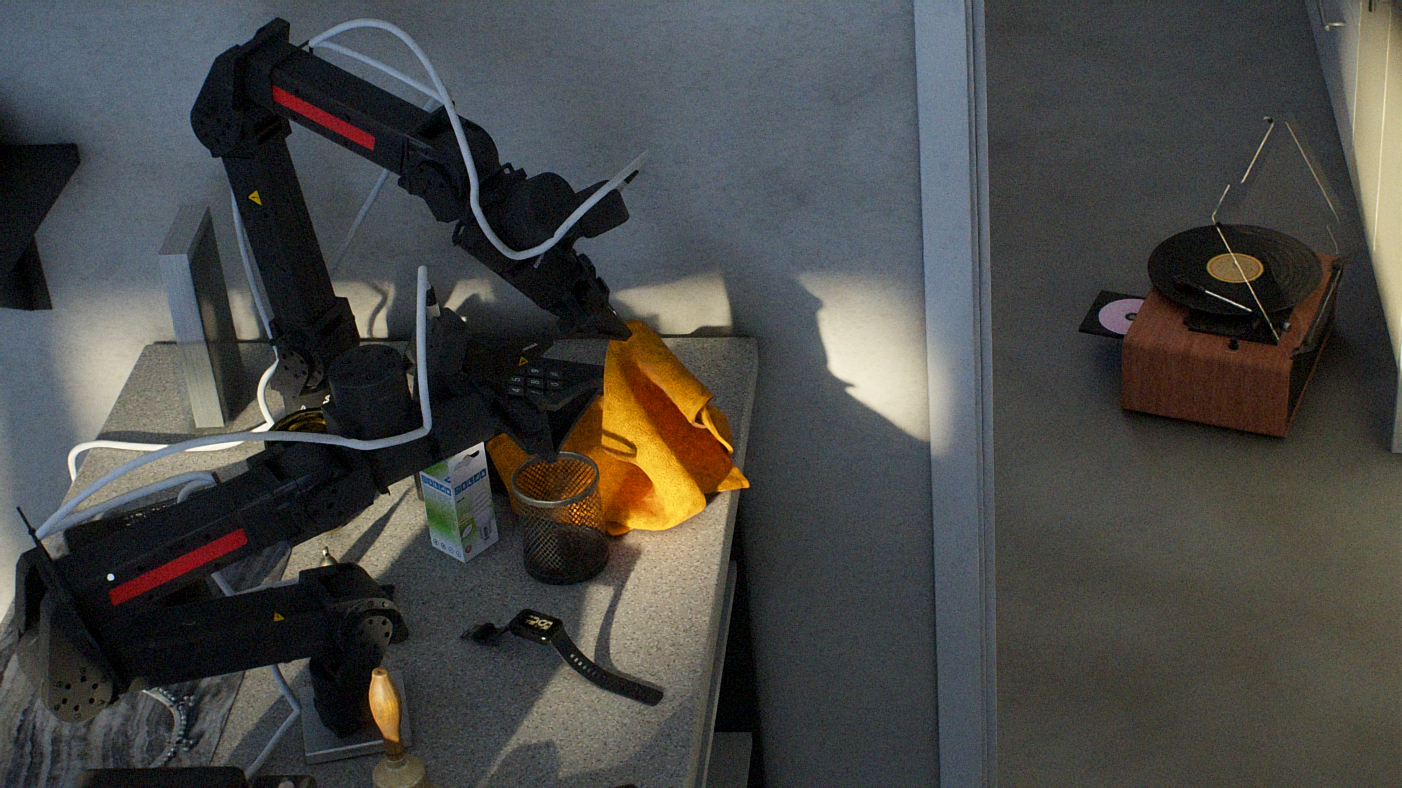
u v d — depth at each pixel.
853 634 2.853
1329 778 3.324
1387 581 3.672
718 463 2.409
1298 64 5.138
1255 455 3.974
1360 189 4.276
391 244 2.623
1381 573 3.689
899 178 2.515
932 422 2.664
